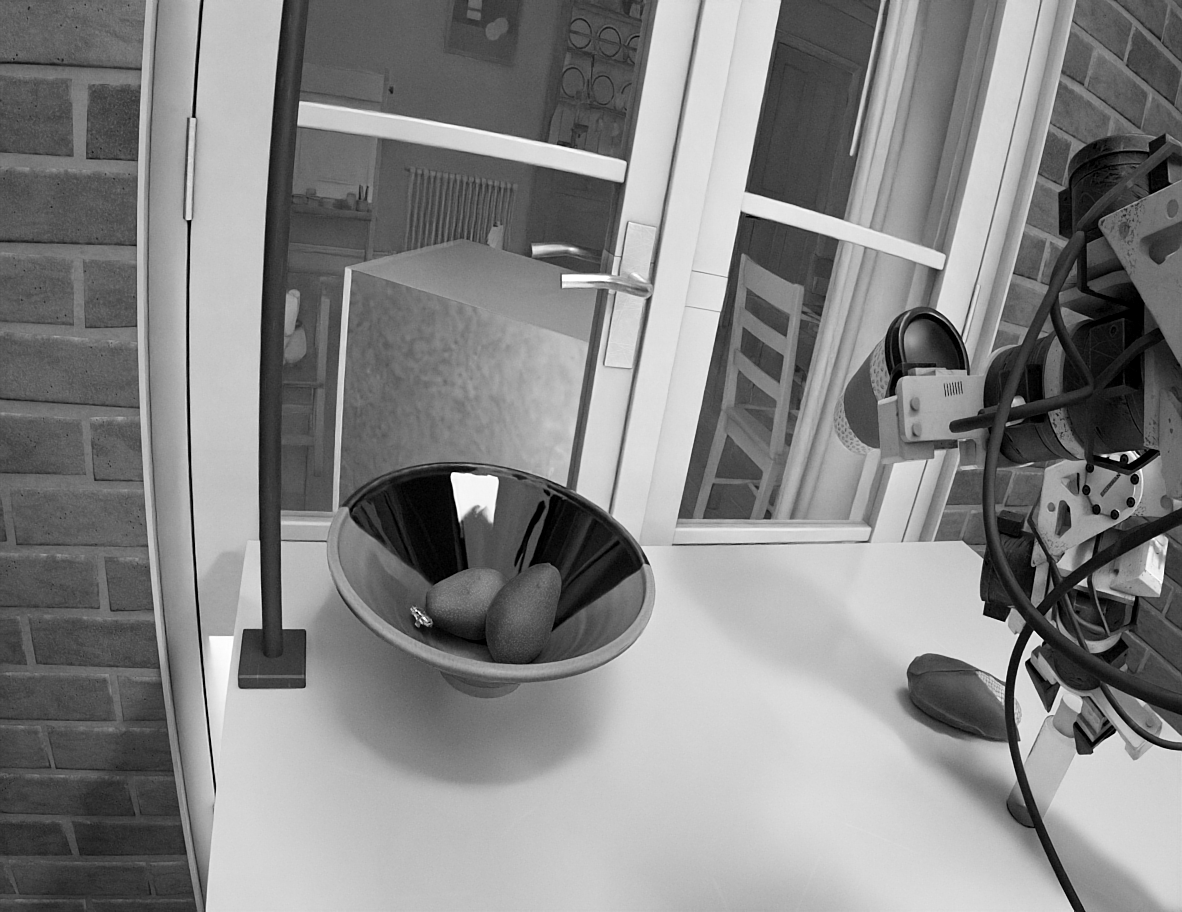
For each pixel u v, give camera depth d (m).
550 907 0.470
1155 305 0.237
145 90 0.603
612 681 0.694
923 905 0.527
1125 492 0.445
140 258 0.656
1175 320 0.227
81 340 0.658
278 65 0.435
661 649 0.756
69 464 0.695
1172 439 0.241
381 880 0.453
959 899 0.536
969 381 0.361
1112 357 0.263
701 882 0.515
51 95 0.568
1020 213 1.103
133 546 0.756
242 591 0.662
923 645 0.874
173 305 0.713
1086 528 0.468
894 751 0.688
